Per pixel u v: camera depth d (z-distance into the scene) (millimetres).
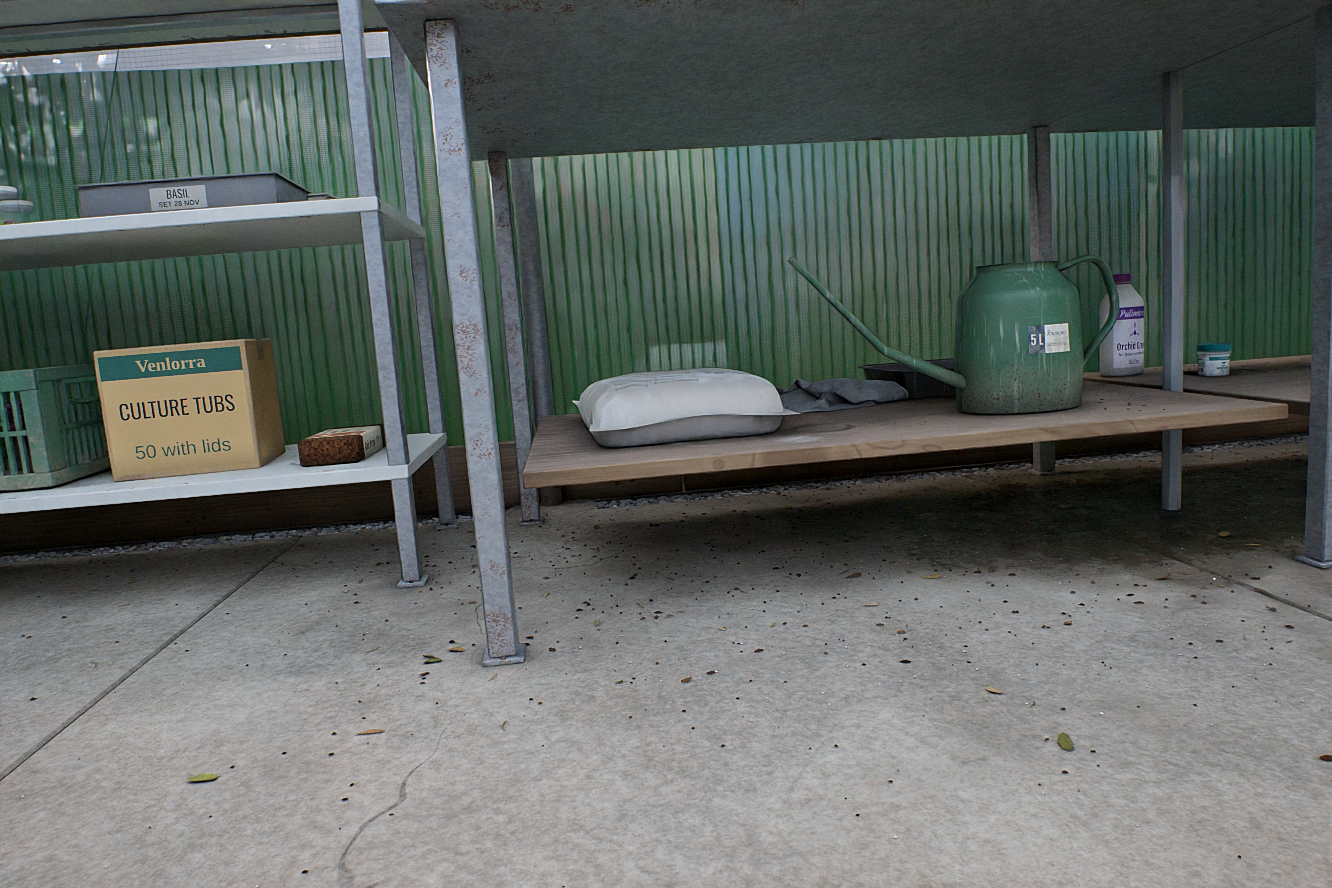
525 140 1621
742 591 1267
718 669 997
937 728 819
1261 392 1353
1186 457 1994
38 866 681
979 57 1260
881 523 1604
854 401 1552
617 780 769
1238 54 1307
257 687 1033
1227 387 1447
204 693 1024
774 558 1429
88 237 1338
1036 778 718
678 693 941
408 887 634
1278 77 1469
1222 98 1623
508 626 1057
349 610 1311
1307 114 1819
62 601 1459
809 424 1357
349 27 1291
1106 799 679
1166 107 1409
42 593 1519
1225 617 1027
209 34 1651
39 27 1506
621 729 866
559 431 1499
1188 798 669
